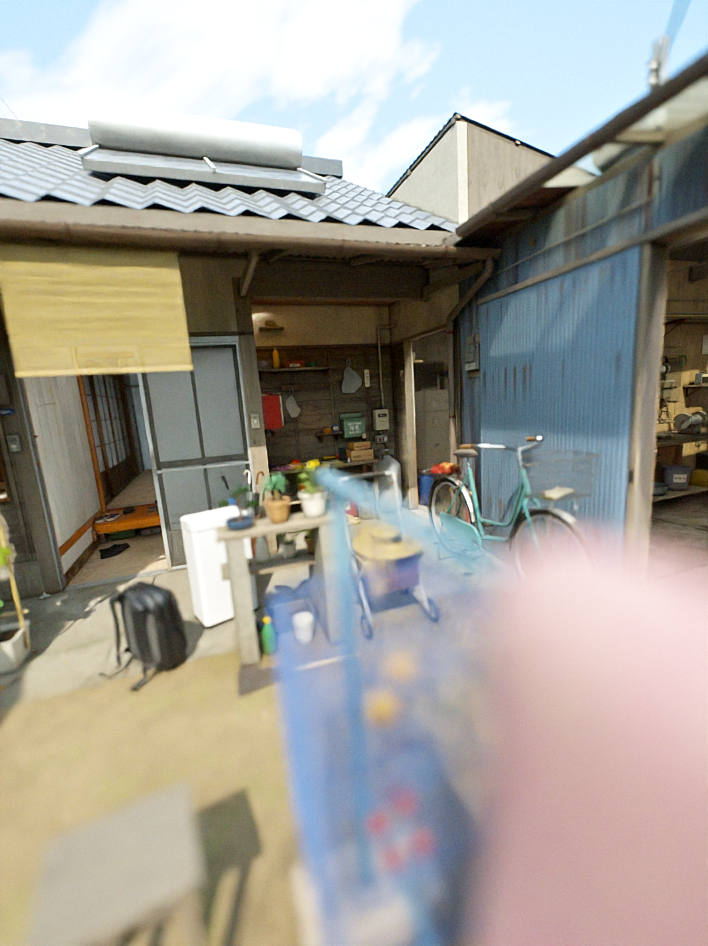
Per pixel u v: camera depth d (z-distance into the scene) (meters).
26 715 1.975
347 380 4.740
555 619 0.266
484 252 2.957
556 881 0.275
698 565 3.053
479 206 3.548
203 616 2.630
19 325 2.224
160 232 2.277
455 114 3.370
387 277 3.867
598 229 2.322
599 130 1.789
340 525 0.920
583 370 2.462
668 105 1.958
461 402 3.767
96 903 0.795
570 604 0.264
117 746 1.752
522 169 3.631
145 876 0.835
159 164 3.256
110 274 2.328
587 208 2.374
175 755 1.686
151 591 2.173
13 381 3.048
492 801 0.346
